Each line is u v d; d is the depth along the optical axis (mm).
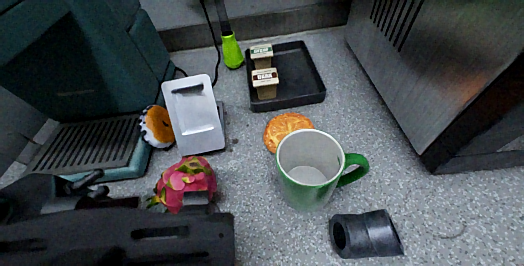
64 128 404
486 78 208
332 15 555
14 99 466
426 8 267
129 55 358
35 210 209
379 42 374
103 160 346
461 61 230
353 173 279
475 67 217
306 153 304
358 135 363
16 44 206
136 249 116
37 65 323
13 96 465
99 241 114
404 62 316
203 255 135
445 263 246
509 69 195
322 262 259
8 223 206
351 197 301
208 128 371
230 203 318
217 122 346
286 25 567
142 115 347
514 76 188
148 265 131
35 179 232
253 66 515
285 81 467
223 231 121
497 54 198
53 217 112
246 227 294
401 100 334
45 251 112
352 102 410
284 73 484
